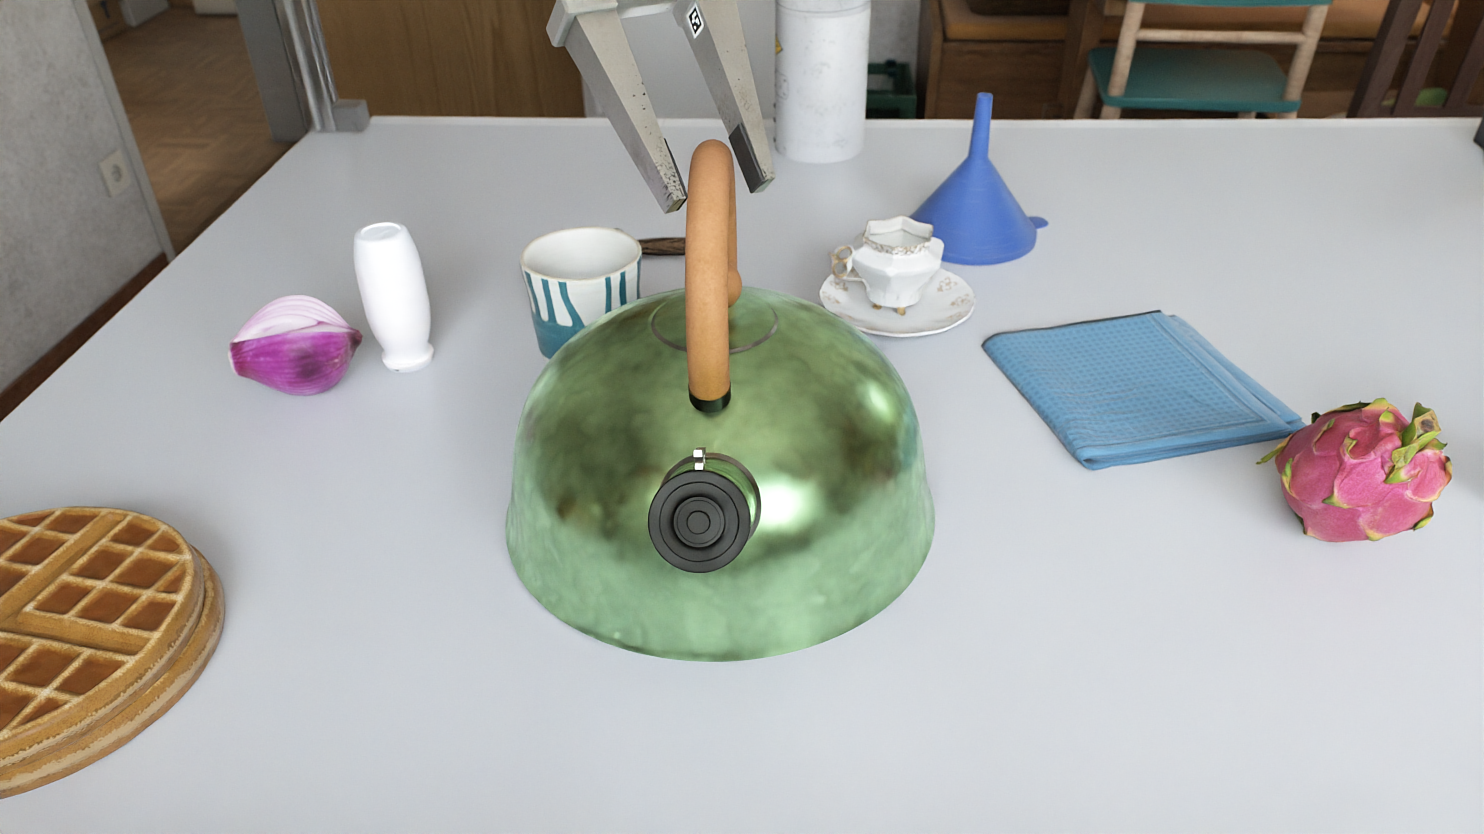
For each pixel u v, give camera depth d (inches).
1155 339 32.05
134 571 22.73
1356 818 19.36
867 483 22.31
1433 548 25.01
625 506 21.53
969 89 114.47
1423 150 44.12
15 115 87.01
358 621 23.50
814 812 19.51
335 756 20.65
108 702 20.20
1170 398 29.53
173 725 21.32
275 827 19.44
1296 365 31.33
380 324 30.49
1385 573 24.36
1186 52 87.95
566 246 30.31
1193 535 25.44
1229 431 28.09
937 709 21.35
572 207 40.86
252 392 30.83
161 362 32.18
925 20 119.25
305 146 46.10
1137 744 20.65
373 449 28.56
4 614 21.92
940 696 21.62
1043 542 25.29
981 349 32.26
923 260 31.97
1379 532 23.48
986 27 110.08
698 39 22.48
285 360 28.88
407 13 126.61
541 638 23.01
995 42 110.72
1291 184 41.65
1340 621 23.19
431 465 27.96
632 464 21.58
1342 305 34.09
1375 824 19.26
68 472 27.92
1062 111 99.93
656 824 19.35
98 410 30.18
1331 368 31.18
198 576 22.73
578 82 129.04
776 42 42.78
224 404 30.35
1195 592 23.92
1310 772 20.13
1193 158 43.90
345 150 45.71
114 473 27.86
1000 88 114.21
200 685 22.12
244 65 162.35
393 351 31.19
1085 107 91.29
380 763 20.50
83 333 94.52
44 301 90.52
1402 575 24.30
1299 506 24.46
